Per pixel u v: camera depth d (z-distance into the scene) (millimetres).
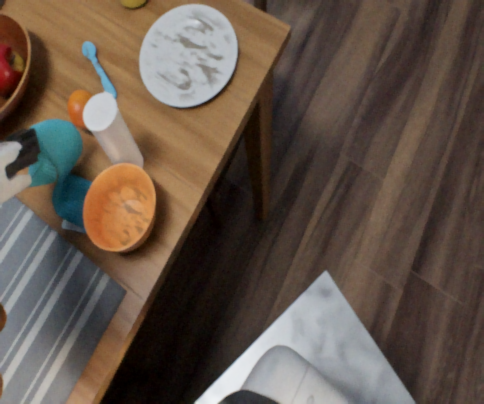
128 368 1101
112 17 813
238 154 1539
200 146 694
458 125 1503
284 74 1648
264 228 1429
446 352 1242
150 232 625
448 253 1345
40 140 578
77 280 626
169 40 773
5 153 455
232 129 700
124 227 650
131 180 654
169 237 641
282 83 1634
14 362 593
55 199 651
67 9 831
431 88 1567
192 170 679
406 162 1470
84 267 632
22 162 481
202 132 703
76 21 818
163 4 813
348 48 1665
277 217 1439
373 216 1410
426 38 1649
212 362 1290
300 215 1434
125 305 610
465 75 1574
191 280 1387
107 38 795
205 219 1460
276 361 326
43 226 663
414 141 1496
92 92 753
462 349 1241
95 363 585
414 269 1336
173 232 644
